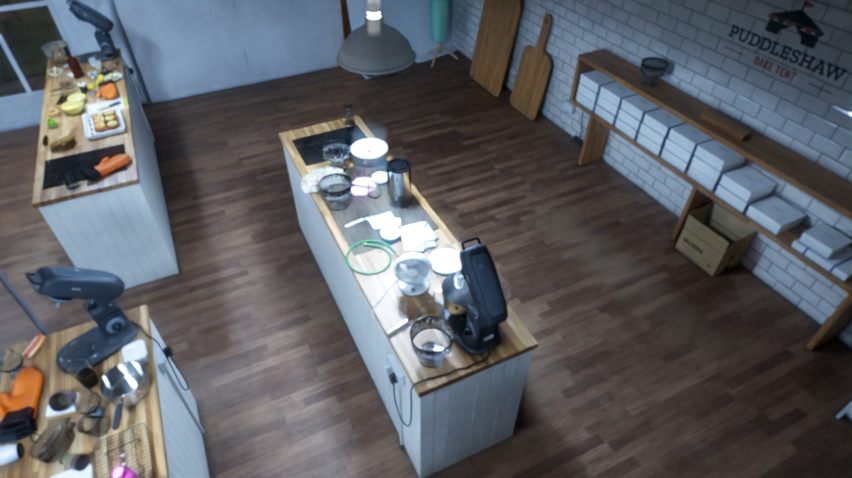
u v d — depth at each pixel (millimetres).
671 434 3139
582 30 5012
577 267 4178
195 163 5310
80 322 3807
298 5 6266
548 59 5463
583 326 3743
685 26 4006
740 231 4054
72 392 2336
